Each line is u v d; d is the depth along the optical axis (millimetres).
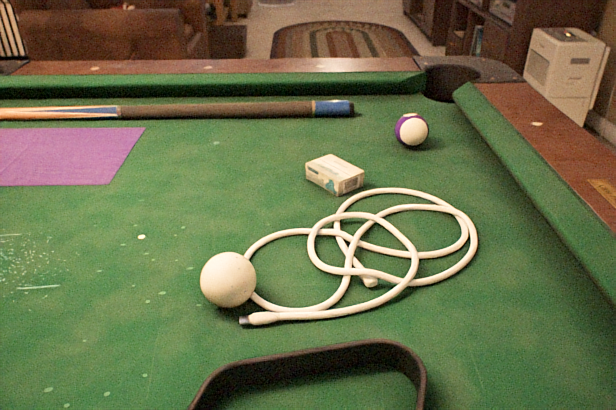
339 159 764
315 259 584
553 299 535
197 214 682
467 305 528
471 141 880
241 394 435
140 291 550
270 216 677
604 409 420
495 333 494
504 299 535
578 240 555
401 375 451
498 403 426
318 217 674
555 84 2492
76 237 638
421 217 673
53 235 642
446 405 425
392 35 4755
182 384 444
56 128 937
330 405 425
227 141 885
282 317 503
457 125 941
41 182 760
